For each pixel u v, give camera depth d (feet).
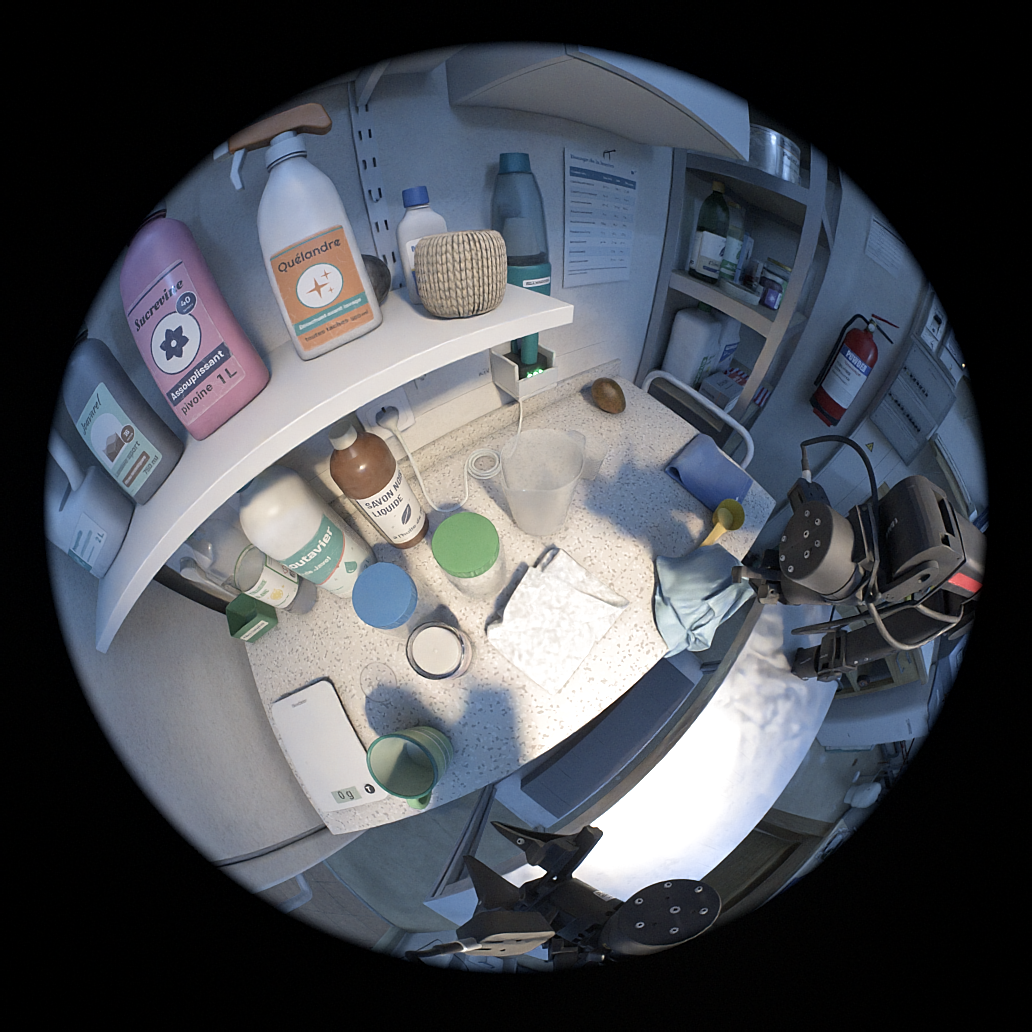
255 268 0.533
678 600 1.278
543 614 1.310
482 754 1.033
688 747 0.945
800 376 2.339
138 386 0.386
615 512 1.692
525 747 1.050
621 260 1.489
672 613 1.292
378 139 0.353
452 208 0.814
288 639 1.312
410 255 0.625
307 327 0.559
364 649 1.313
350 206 0.580
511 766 0.997
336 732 1.003
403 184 0.609
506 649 1.303
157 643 0.550
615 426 2.080
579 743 2.496
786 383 2.593
